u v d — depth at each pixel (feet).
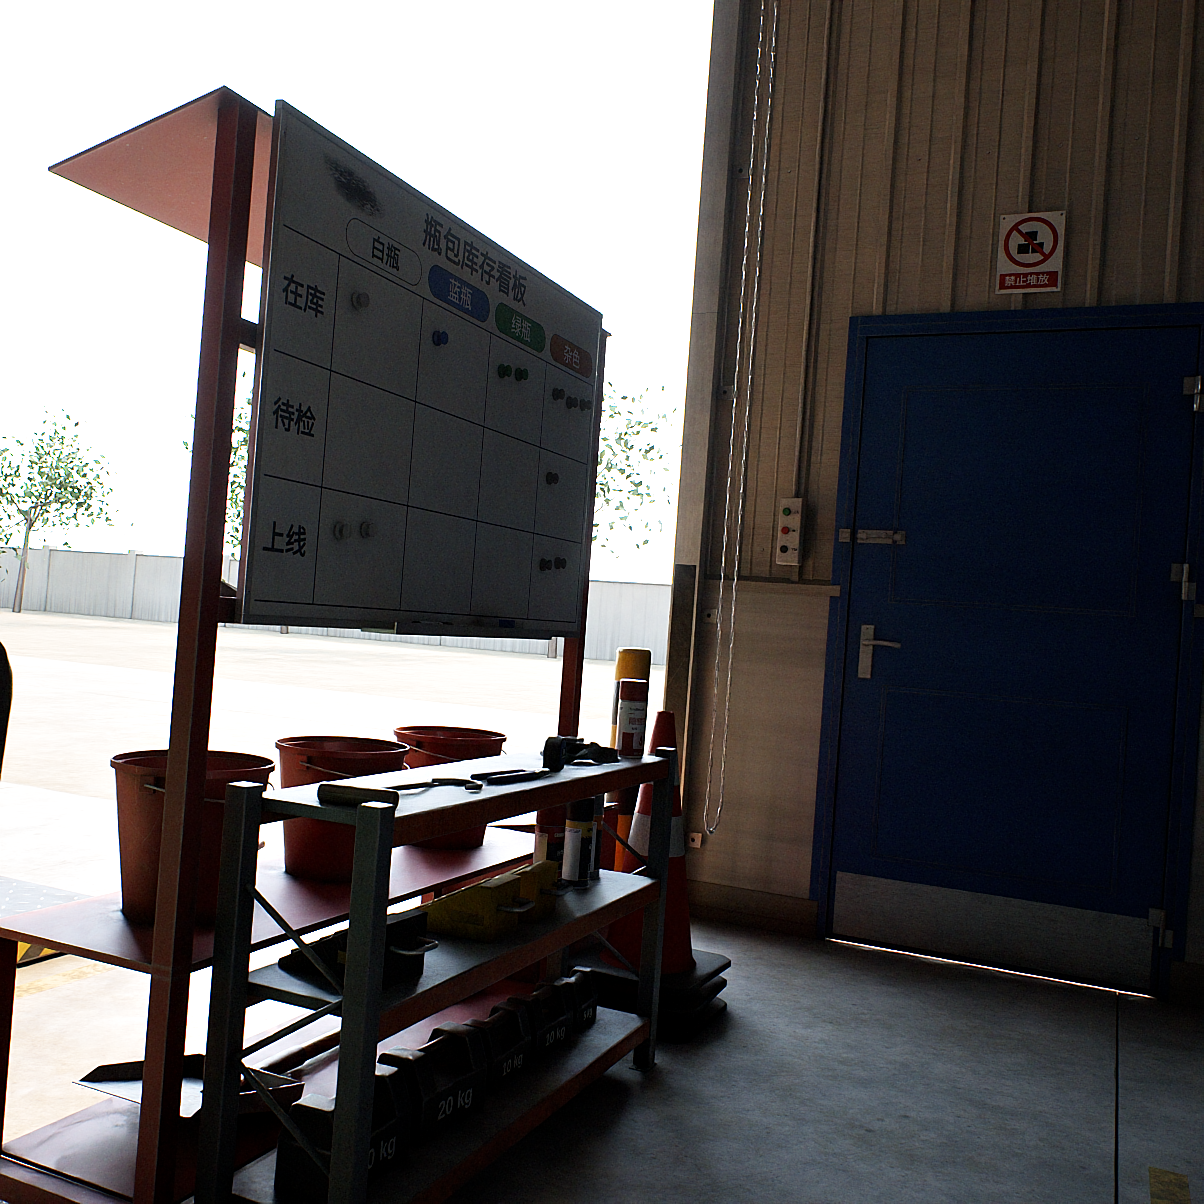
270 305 5.776
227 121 5.603
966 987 11.530
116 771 6.331
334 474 6.334
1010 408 12.375
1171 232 11.808
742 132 13.788
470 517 7.670
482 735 9.433
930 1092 8.748
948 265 12.697
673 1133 7.715
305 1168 5.745
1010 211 12.503
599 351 9.325
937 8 12.908
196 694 5.555
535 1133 7.565
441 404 7.267
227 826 5.708
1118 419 11.938
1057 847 11.999
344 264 6.303
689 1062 9.000
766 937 12.880
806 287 13.387
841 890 12.880
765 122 13.624
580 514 9.205
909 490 12.770
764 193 13.609
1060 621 12.081
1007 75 12.577
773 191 13.599
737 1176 7.171
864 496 12.968
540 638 8.156
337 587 6.418
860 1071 9.072
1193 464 11.615
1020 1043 9.993
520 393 8.190
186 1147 6.286
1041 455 12.228
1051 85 12.379
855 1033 9.941
